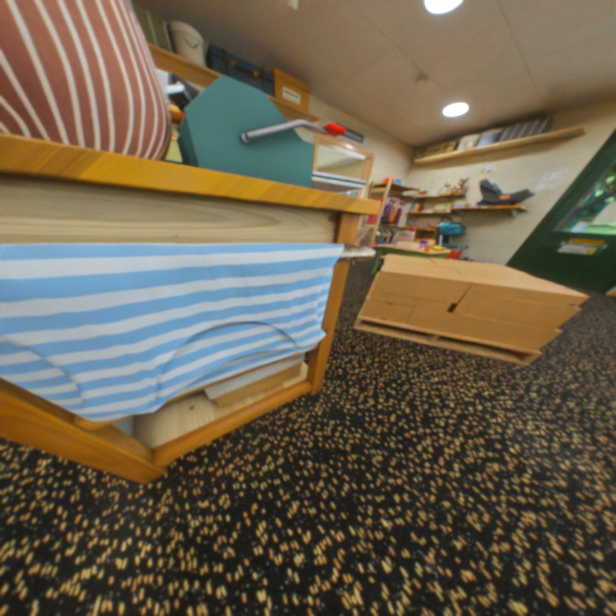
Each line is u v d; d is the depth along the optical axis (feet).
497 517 1.415
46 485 1.431
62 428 0.842
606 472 1.734
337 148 8.926
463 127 8.585
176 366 0.648
